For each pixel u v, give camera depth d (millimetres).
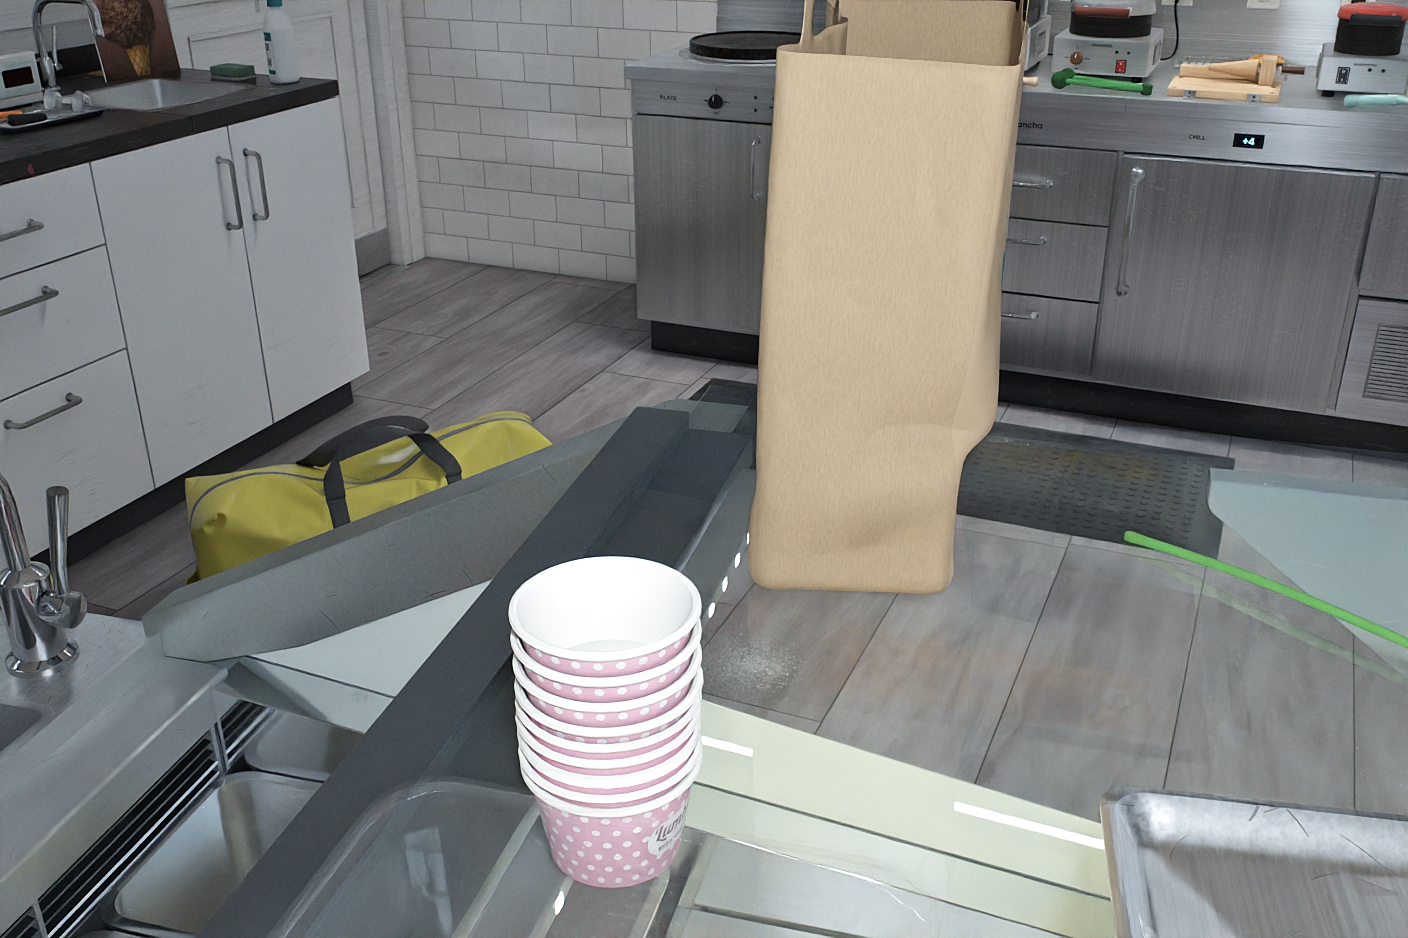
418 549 911
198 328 3205
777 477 587
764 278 556
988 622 2806
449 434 2874
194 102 3219
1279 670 2640
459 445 2844
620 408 3861
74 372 2889
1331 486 739
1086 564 3026
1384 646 760
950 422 582
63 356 2855
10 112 2981
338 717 979
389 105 4899
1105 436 3665
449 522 895
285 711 979
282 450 3609
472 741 535
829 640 2746
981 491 3355
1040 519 3214
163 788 954
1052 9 3970
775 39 4038
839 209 537
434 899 456
